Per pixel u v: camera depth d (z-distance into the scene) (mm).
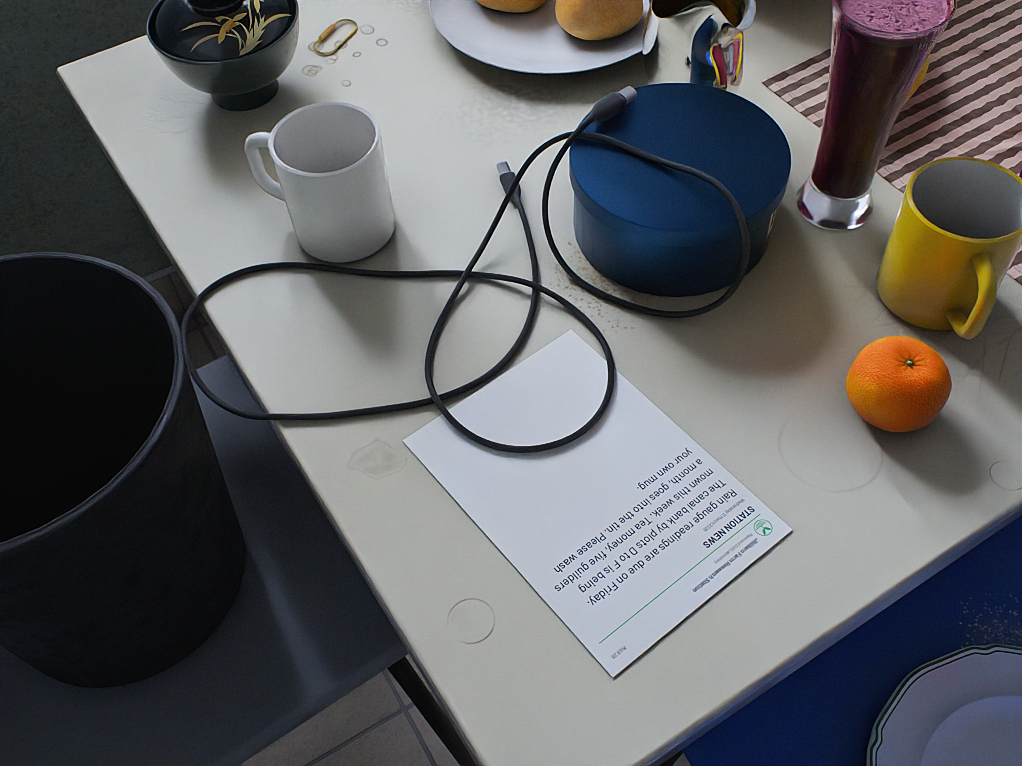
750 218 711
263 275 795
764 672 597
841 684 882
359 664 910
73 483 1002
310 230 772
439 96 913
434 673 604
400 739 1322
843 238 793
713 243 716
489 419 706
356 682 907
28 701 904
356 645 920
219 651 923
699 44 794
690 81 818
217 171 867
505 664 605
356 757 1311
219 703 895
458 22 955
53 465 974
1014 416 692
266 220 831
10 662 926
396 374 734
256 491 1018
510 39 950
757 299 761
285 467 1033
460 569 642
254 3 848
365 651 917
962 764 832
